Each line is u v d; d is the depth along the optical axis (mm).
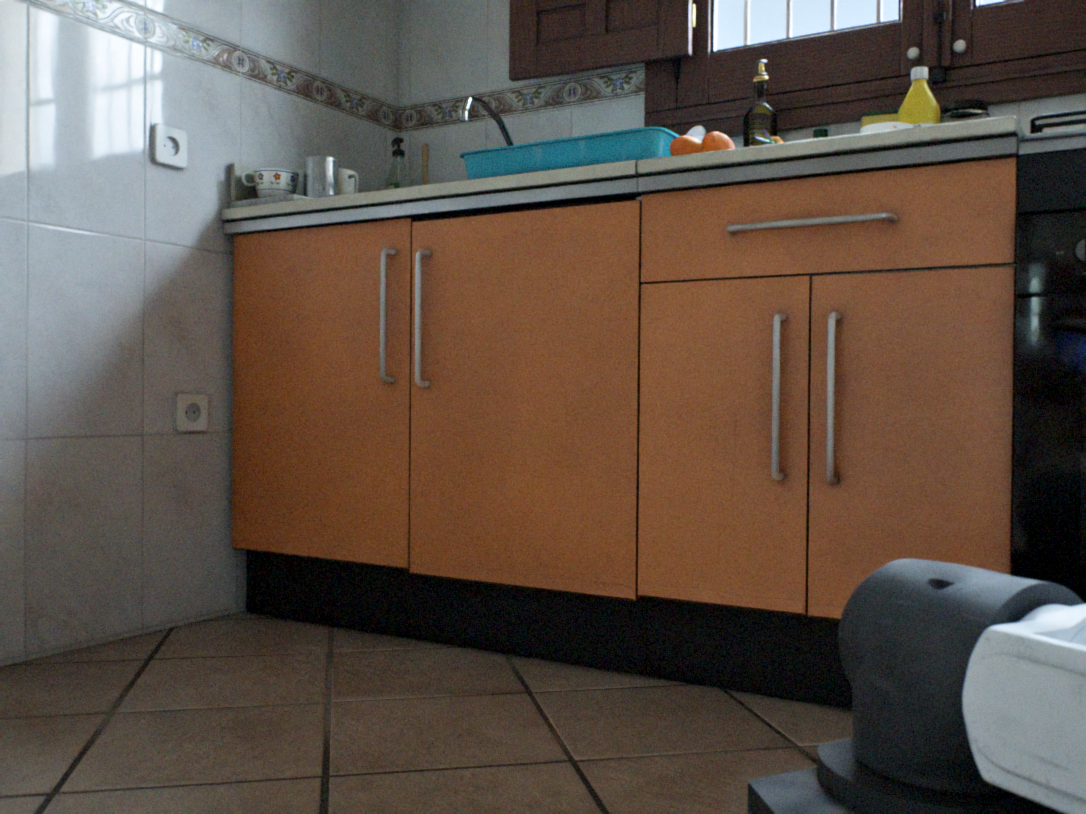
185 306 2217
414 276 2045
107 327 2053
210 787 1308
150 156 2135
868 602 884
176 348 2198
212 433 2284
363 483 2113
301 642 2075
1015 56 2019
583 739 1504
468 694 1729
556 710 1641
